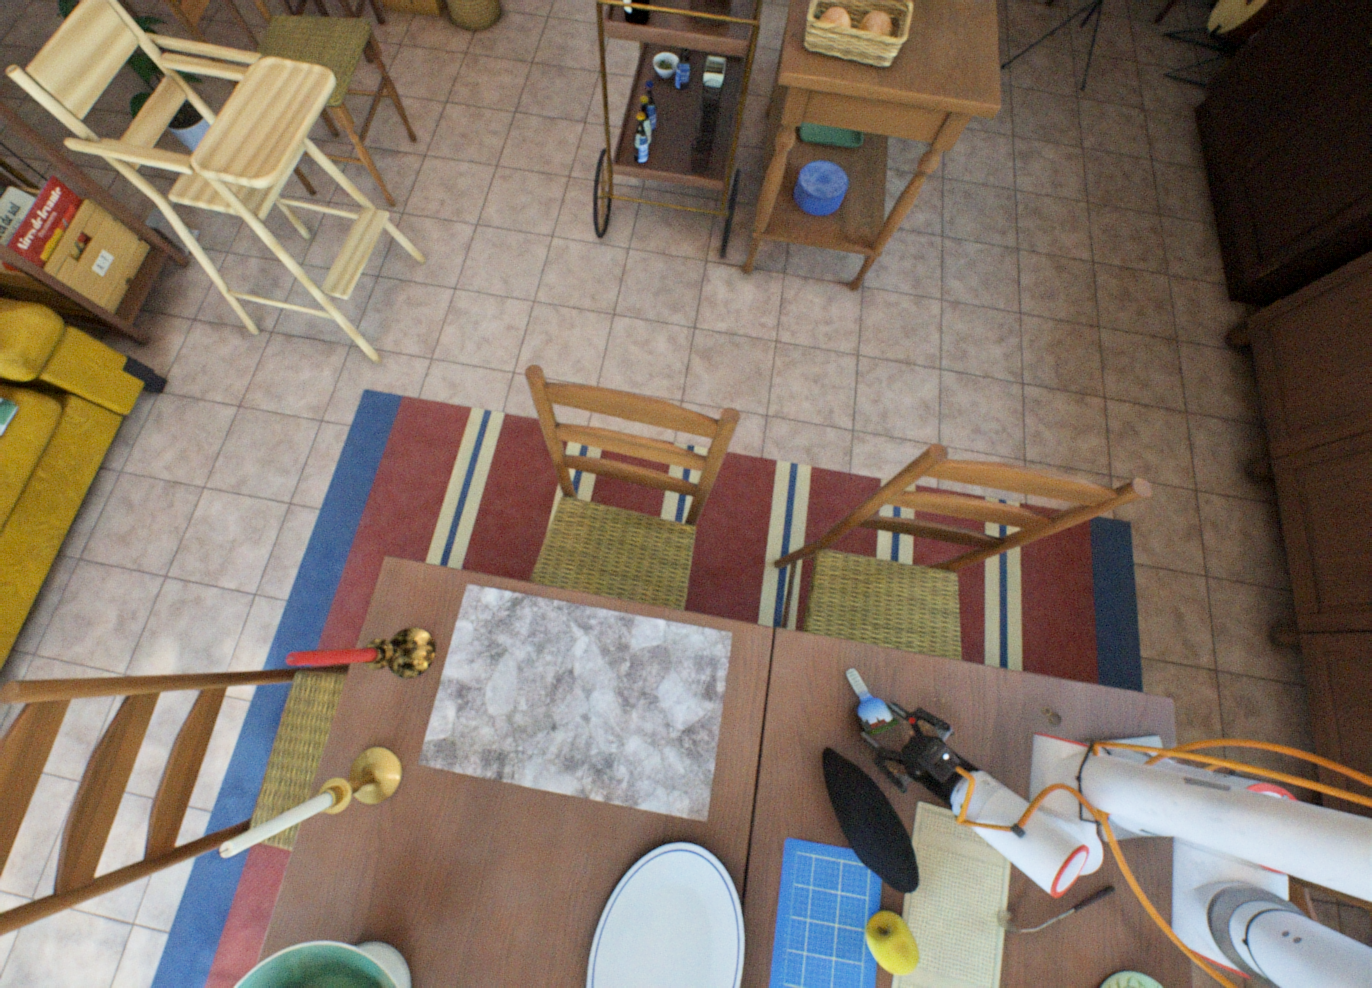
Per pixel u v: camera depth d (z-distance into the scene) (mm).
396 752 895
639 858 855
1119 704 929
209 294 2031
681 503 1811
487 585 977
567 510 1322
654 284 2066
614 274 2077
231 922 1450
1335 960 500
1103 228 2177
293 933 819
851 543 1778
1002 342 2013
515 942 820
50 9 2479
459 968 809
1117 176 2259
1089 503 873
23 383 1634
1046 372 1979
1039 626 1707
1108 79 2428
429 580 978
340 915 827
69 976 1410
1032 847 627
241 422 1881
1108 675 1665
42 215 1626
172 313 2005
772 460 1859
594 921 829
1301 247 1809
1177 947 824
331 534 1766
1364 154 1658
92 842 822
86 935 1438
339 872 843
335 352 1965
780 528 1790
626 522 1315
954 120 1368
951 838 865
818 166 1867
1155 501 1839
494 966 810
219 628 1680
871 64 1316
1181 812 572
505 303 2034
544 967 811
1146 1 2594
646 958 810
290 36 1791
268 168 1230
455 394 1922
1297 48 1918
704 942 817
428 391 1924
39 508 1593
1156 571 1767
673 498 1816
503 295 2044
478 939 820
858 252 1870
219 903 1462
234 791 1544
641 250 2111
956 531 1083
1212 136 2268
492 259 2090
